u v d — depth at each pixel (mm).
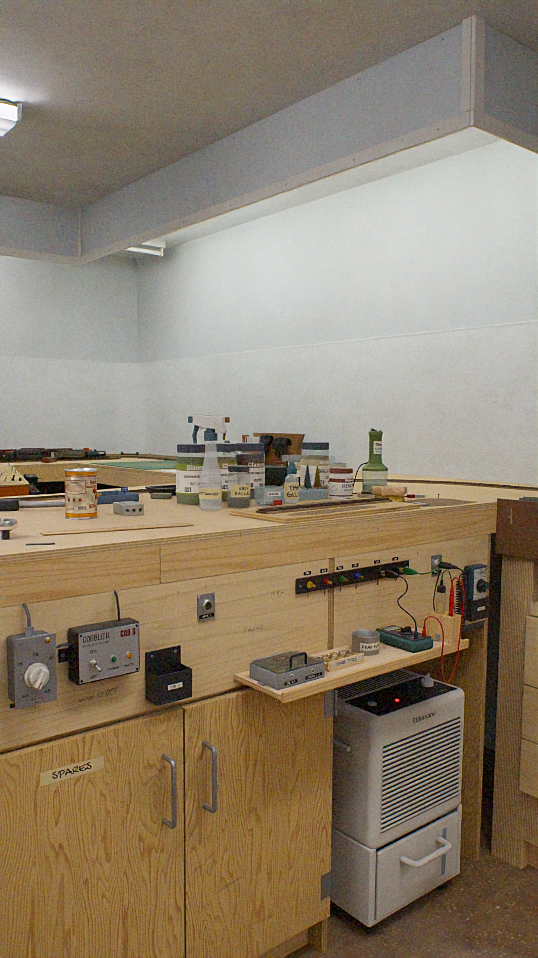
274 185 2508
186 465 1964
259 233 3846
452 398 2936
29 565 1266
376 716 1798
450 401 2944
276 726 1620
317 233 3514
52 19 1917
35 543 1337
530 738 2070
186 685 1432
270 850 1633
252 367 3906
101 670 1292
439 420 2989
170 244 4425
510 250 2730
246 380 3950
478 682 2136
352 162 2227
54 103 2438
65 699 1324
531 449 2679
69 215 3652
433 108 2005
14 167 3065
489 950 1799
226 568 1527
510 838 2155
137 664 1366
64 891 1328
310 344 3553
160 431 4647
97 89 2333
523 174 2674
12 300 4338
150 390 4718
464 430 2899
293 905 1689
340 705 1873
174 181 3003
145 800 1423
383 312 3220
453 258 2927
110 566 1362
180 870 1485
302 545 1653
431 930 1872
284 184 2468
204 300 4254
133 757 1400
